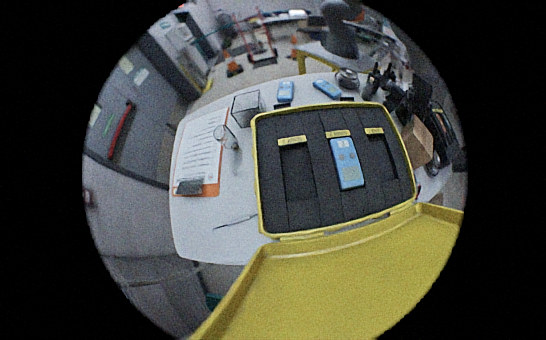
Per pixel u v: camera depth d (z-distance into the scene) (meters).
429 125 0.206
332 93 0.351
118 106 0.391
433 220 0.089
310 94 0.393
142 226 0.567
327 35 0.413
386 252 0.115
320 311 0.067
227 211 0.341
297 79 0.426
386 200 0.195
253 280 0.132
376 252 0.128
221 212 0.344
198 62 1.553
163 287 0.445
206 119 0.451
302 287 0.113
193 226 0.350
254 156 0.258
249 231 0.316
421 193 0.227
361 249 0.153
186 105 1.671
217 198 0.357
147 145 0.933
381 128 0.232
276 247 0.198
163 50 0.593
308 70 1.429
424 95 0.108
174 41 0.664
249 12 2.022
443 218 0.059
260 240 0.305
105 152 0.332
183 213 0.369
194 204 0.368
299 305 0.083
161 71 0.902
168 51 0.706
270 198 0.243
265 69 1.590
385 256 0.108
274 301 0.094
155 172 1.035
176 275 0.357
